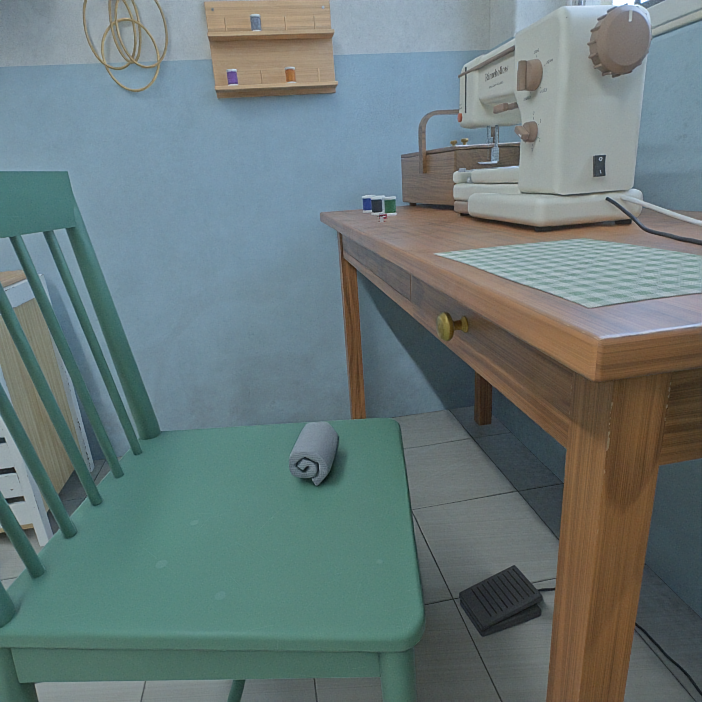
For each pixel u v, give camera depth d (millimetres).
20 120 1347
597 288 377
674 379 353
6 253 1439
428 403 1832
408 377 1786
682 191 878
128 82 1364
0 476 1205
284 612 473
